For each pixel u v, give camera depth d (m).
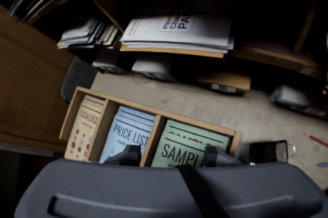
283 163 0.101
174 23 0.197
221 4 0.178
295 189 0.073
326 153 0.247
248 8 0.198
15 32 0.556
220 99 0.386
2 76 0.561
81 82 1.016
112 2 0.215
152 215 0.070
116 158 0.126
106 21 0.266
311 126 0.281
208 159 0.141
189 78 0.433
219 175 0.096
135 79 0.503
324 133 0.261
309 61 0.146
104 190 0.081
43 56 0.777
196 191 0.073
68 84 0.921
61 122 1.017
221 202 0.074
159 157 0.342
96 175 0.092
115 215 0.067
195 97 0.412
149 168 0.104
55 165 0.095
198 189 0.075
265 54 0.173
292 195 0.070
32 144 0.809
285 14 0.172
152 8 0.224
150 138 0.334
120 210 0.071
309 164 0.262
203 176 0.096
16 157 2.088
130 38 0.220
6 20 0.471
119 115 0.438
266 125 0.327
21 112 0.722
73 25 0.273
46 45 0.772
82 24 0.254
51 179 0.081
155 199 0.077
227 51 0.184
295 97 0.237
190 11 0.193
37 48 0.723
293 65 0.164
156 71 0.365
